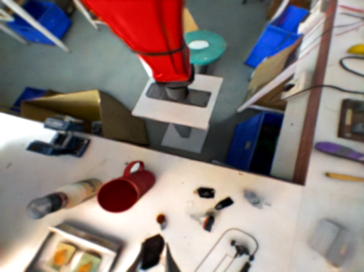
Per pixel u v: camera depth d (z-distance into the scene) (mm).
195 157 1102
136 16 51
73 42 1476
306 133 318
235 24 1459
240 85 1261
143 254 141
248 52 1356
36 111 639
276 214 261
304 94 392
